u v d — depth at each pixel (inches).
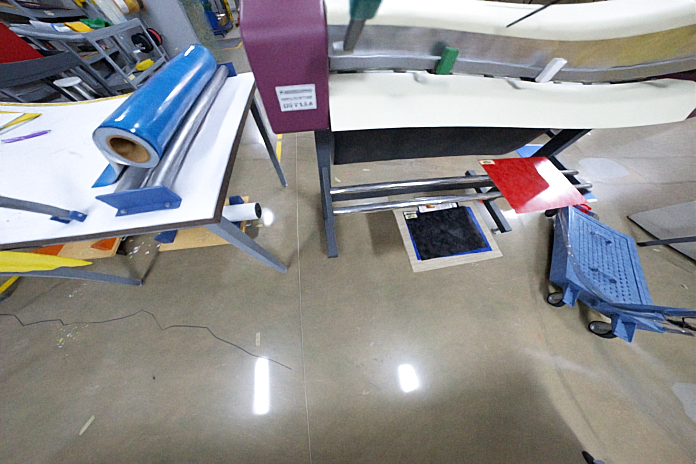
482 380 33.44
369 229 51.68
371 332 38.72
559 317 38.98
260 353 36.33
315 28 10.61
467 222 39.06
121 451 27.13
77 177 17.67
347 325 39.44
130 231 15.08
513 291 42.65
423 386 33.42
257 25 10.12
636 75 16.62
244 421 30.14
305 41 11.11
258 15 10.04
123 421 28.95
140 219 14.77
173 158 16.25
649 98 18.85
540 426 29.14
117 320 37.88
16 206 11.39
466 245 36.32
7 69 36.48
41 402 30.34
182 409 30.41
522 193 26.05
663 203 58.46
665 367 34.02
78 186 16.93
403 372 34.79
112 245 42.61
